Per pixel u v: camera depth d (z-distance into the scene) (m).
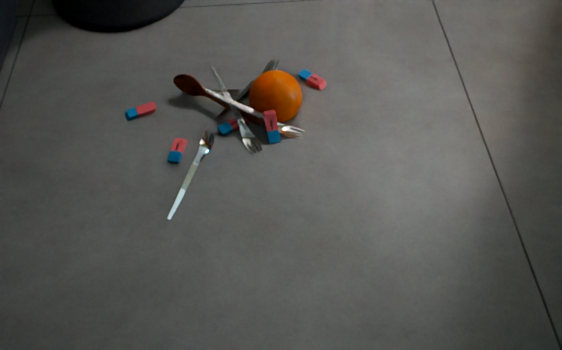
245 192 0.996
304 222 0.956
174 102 1.131
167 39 1.247
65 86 1.165
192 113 1.112
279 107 1.055
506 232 0.936
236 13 1.297
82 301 0.878
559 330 0.834
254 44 1.231
